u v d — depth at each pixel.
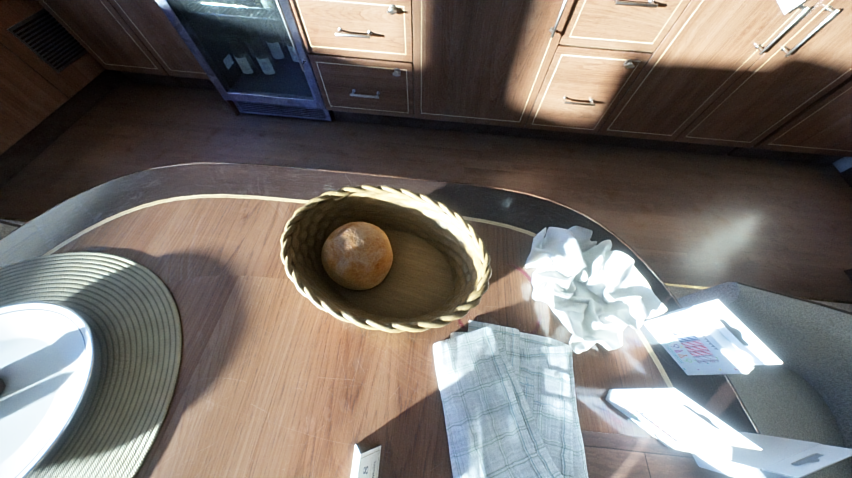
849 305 1.156
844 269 1.241
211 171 0.436
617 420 0.288
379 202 0.354
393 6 1.050
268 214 0.399
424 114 1.459
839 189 1.484
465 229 0.316
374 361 0.307
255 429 0.273
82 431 0.266
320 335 0.319
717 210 1.385
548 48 1.129
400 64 1.242
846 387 0.516
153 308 0.325
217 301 0.335
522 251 0.383
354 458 0.259
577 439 0.269
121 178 0.423
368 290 0.343
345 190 0.335
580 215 0.418
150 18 1.335
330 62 1.264
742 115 1.302
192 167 0.438
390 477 0.259
